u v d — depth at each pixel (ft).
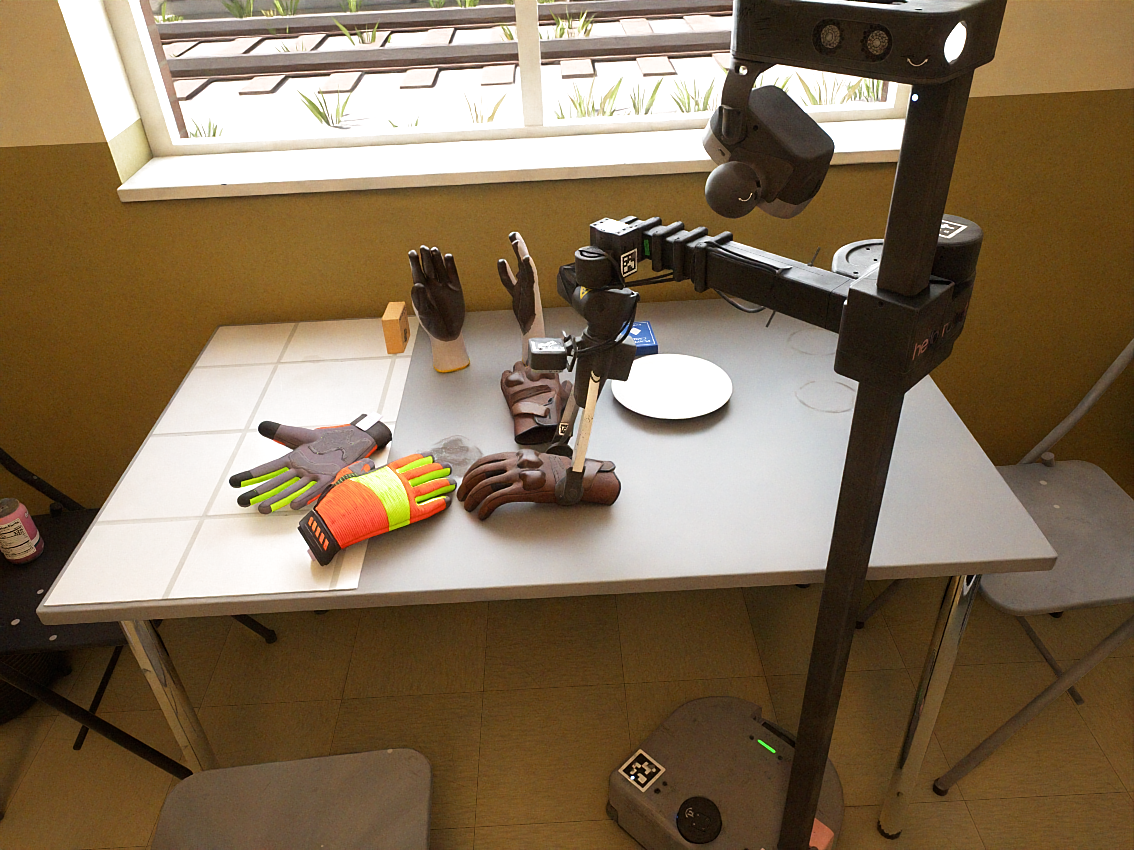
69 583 3.684
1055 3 4.742
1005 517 3.790
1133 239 5.560
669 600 6.719
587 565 3.652
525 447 4.363
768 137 2.430
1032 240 5.540
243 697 6.130
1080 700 5.041
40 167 5.062
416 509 3.811
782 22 2.268
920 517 3.813
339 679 6.224
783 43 2.292
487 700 6.021
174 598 3.588
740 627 6.467
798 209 2.567
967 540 3.682
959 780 5.385
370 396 4.806
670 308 5.536
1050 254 5.600
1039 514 5.167
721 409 4.570
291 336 5.421
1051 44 4.863
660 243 3.425
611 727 5.800
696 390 4.695
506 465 3.913
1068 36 4.842
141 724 5.979
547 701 5.993
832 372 4.825
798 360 4.946
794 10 2.231
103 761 5.751
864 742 5.629
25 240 5.313
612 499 3.890
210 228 5.308
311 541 3.629
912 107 2.373
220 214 5.259
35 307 5.570
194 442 4.508
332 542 3.641
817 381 4.756
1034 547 3.631
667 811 4.740
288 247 5.395
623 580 3.575
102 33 5.005
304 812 3.787
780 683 6.037
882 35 2.110
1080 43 4.866
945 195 2.508
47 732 5.959
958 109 2.344
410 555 3.748
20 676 4.674
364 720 5.928
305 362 5.146
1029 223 5.473
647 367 4.880
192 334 5.719
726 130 2.475
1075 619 6.400
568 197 5.272
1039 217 5.452
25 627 4.757
